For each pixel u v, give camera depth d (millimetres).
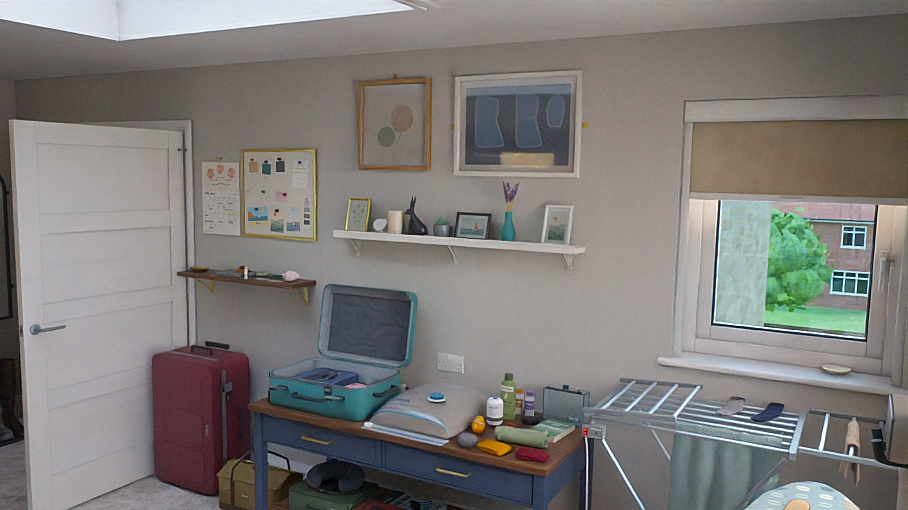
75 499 4001
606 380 3313
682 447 2676
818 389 2897
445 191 3622
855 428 2605
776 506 2097
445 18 2879
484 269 3558
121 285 4164
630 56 3130
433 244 3682
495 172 3455
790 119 2882
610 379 3303
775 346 3140
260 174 4173
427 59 3603
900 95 2692
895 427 778
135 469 4324
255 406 3489
